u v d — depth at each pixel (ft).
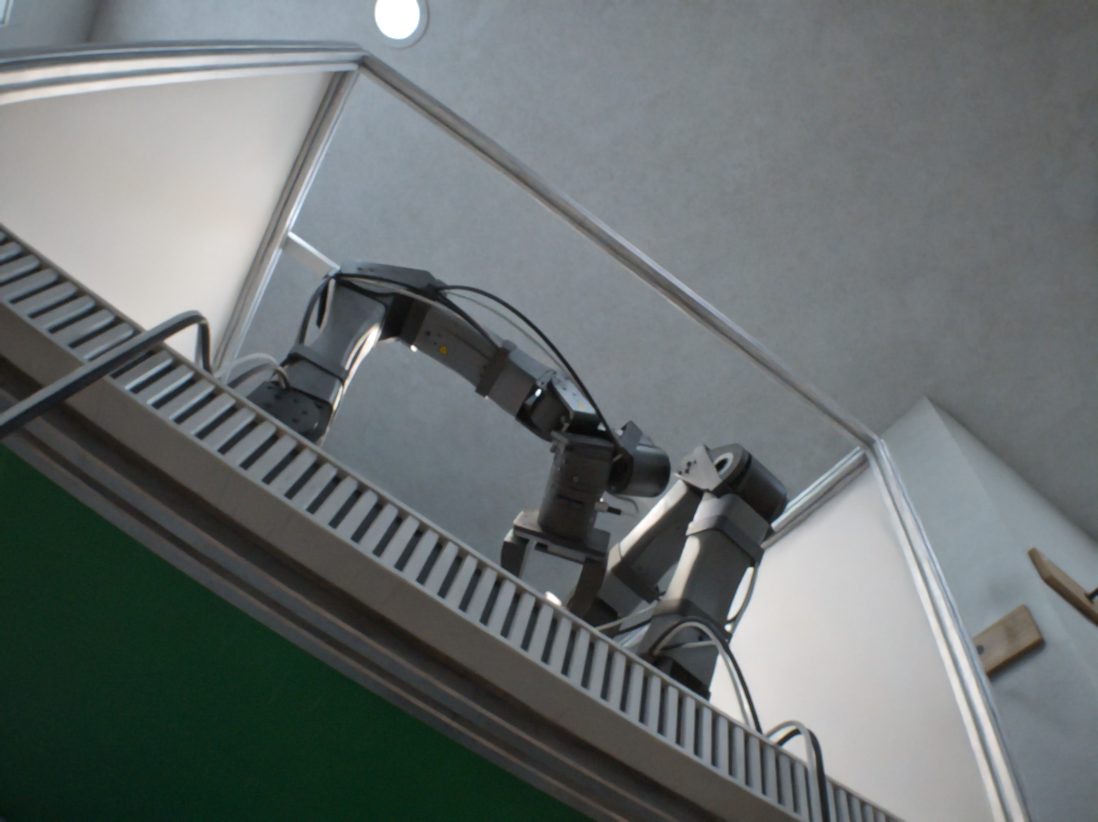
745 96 5.242
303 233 6.607
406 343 2.492
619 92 5.417
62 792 2.076
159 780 1.794
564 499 2.178
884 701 2.703
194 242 3.166
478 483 7.747
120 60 1.807
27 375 1.028
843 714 2.861
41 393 0.734
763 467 2.310
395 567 1.035
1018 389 5.943
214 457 0.964
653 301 6.252
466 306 6.657
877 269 5.700
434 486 7.901
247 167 3.171
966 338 5.823
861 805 1.274
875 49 4.869
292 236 3.986
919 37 4.756
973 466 5.143
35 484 1.235
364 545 1.018
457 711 1.101
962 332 5.805
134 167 2.357
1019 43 4.603
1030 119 4.849
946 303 5.712
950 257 5.515
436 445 7.593
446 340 2.433
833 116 5.178
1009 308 5.609
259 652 1.341
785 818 1.133
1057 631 3.561
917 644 2.739
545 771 1.159
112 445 1.047
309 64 2.871
